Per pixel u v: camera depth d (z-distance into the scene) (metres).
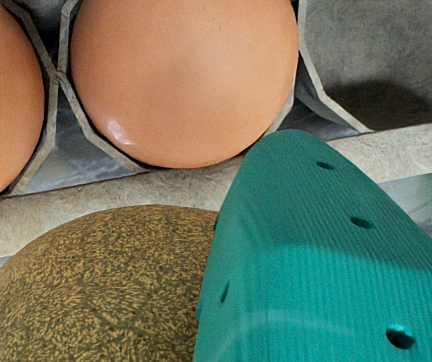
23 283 0.060
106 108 0.122
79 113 0.130
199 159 0.128
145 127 0.119
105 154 0.164
